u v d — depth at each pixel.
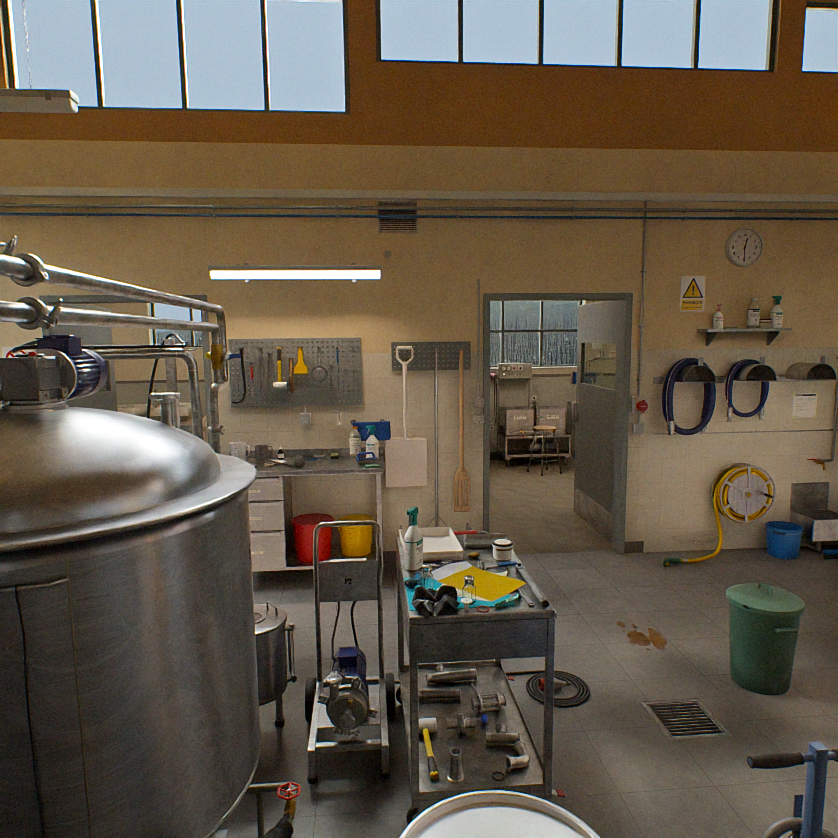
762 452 5.255
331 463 4.623
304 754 2.754
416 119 4.671
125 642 1.462
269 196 4.611
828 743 2.791
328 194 4.645
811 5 4.860
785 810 2.400
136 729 1.498
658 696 3.168
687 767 2.645
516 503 6.881
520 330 9.273
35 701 1.363
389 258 4.785
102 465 1.539
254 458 4.851
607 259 4.932
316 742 2.835
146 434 1.756
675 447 5.182
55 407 1.779
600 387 5.701
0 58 4.378
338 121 4.625
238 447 4.680
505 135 4.742
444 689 2.886
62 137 4.478
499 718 2.732
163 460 1.665
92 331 5.488
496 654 2.217
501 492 7.377
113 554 1.426
